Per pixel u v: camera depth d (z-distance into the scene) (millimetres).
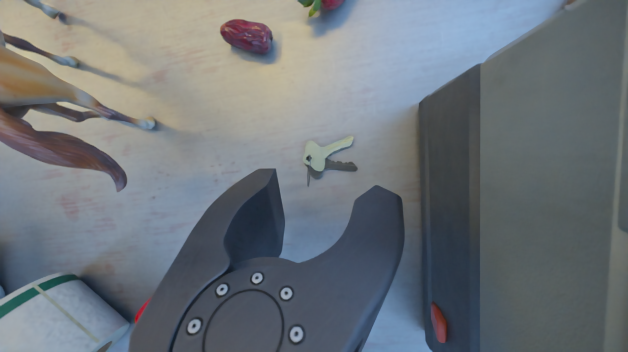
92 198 248
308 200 216
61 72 235
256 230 130
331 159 208
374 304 71
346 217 213
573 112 68
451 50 185
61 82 153
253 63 207
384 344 223
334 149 202
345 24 193
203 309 72
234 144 219
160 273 248
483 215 113
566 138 70
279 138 212
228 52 209
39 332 193
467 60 184
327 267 81
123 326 237
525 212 87
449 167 143
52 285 219
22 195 261
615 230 60
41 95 140
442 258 161
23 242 269
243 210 112
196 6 208
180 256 88
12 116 131
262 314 70
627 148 56
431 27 185
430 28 185
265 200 130
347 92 199
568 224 71
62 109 174
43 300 207
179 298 75
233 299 74
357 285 75
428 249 188
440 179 156
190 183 230
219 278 82
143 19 216
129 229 247
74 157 154
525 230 88
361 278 77
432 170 167
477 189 120
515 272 95
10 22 236
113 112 182
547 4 172
